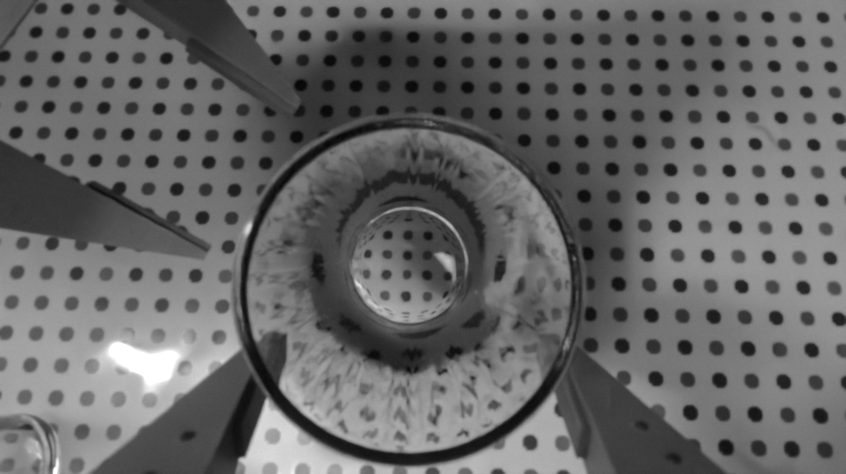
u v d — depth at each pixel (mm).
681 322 388
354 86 432
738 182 411
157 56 440
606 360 383
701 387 378
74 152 422
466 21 444
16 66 439
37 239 407
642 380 380
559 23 442
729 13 442
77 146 423
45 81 436
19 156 134
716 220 404
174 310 394
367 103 429
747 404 375
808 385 378
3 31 143
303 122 426
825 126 420
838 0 444
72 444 375
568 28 441
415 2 448
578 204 408
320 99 430
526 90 429
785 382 378
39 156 422
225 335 390
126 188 415
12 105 432
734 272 396
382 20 445
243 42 156
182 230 152
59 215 138
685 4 445
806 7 443
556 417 375
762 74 430
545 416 375
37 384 384
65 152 422
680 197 409
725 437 371
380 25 444
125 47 442
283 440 374
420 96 429
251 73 157
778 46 435
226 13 154
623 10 444
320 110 428
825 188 409
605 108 425
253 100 430
